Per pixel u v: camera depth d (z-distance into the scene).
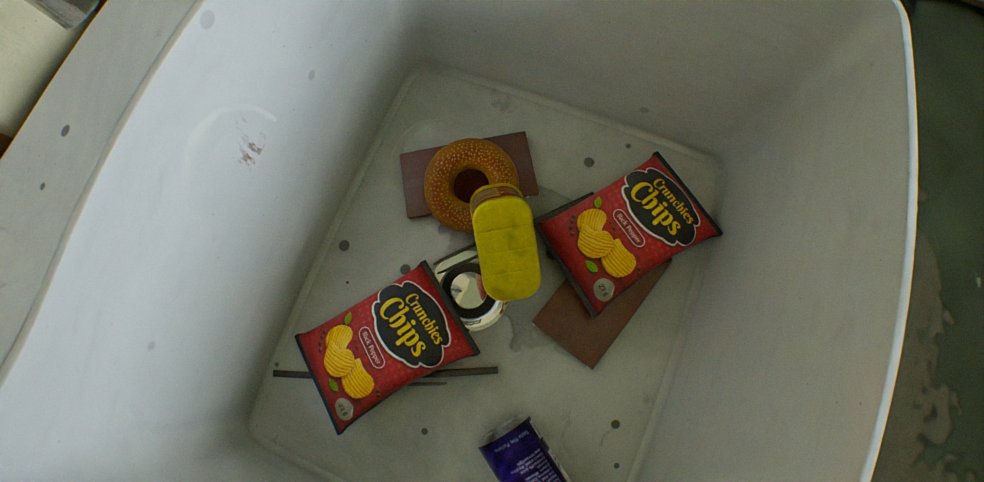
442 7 0.493
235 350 0.428
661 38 0.420
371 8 0.463
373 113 0.548
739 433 0.312
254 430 0.477
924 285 1.040
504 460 0.417
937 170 1.135
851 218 0.273
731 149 0.522
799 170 0.369
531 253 0.435
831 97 0.343
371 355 0.457
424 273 0.509
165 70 0.259
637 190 0.498
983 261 1.050
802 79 0.382
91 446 0.262
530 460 0.416
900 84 0.247
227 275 0.389
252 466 0.410
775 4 0.330
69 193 0.230
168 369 0.338
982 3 1.263
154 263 0.301
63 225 0.224
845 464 0.194
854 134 0.295
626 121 0.563
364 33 0.469
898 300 0.203
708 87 0.453
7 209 0.229
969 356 0.976
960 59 1.257
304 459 0.471
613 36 0.443
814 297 0.288
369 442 0.476
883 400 0.189
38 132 0.245
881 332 0.209
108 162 0.238
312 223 0.501
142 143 0.261
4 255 0.220
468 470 0.467
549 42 0.487
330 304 0.519
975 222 1.085
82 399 0.251
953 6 1.329
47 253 0.219
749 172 0.481
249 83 0.341
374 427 0.481
